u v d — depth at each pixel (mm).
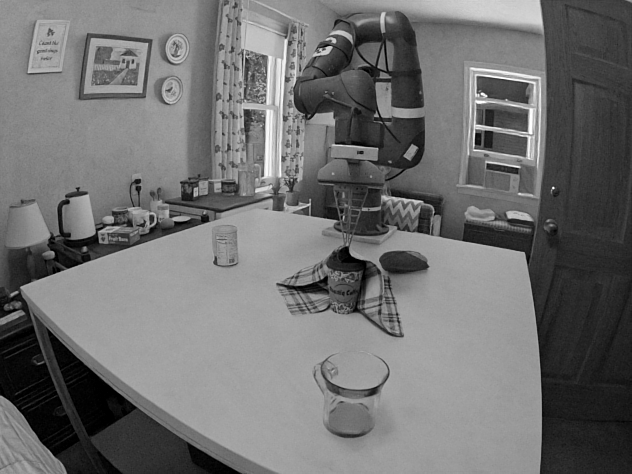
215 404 491
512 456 372
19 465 410
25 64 1056
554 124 1142
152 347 615
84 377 1234
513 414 455
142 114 1788
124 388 514
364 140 750
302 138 3224
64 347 1140
